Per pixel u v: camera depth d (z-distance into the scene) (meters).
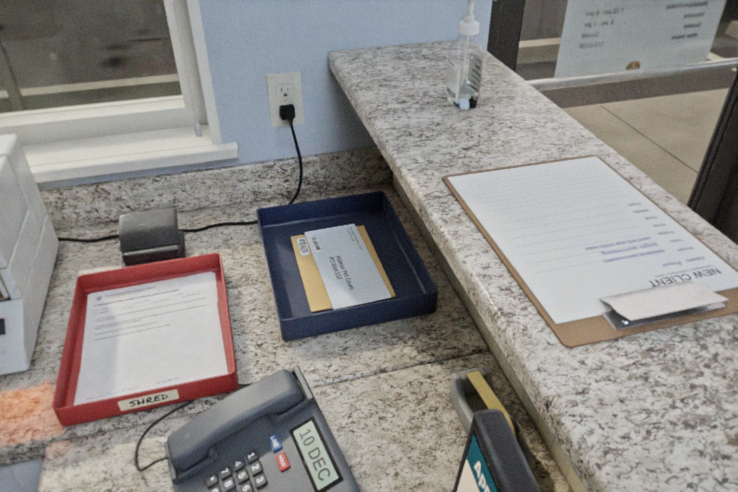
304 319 0.959
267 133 1.264
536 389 0.510
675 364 0.519
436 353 0.958
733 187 1.886
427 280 1.052
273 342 0.979
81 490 0.769
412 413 0.863
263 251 1.158
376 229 1.231
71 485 0.774
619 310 0.555
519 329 0.555
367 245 1.180
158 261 1.128
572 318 0.560
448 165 0.807
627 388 0.498
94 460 0.804
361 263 1.130
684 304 0.555
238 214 1.286
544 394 0.500
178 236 1.139
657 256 0.636
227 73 1.170
